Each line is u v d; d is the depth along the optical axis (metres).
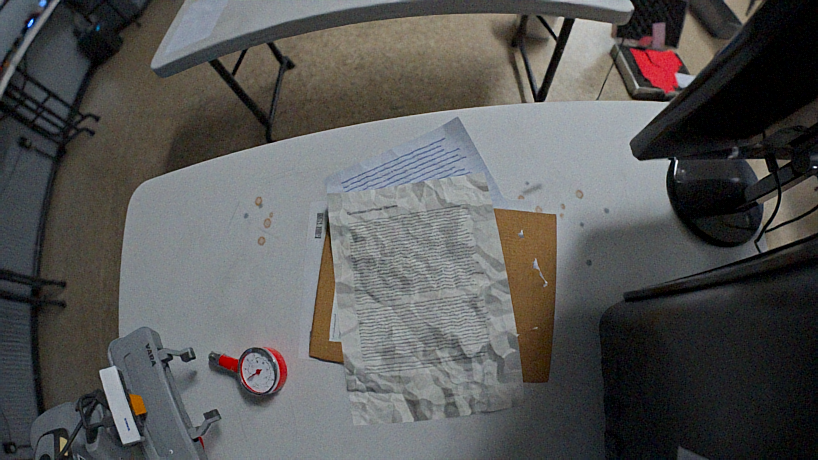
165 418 0.287
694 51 1.099
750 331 0.102
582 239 0.372
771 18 0.072
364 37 1.307
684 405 0.154
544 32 1.149
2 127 0.938
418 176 0.420
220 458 0.354
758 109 0.140
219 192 0.459
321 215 0.424
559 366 0.338
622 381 0.251
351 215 0.412
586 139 0.404
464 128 0.418
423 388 0.351
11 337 0.962
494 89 1.148
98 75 1.767
